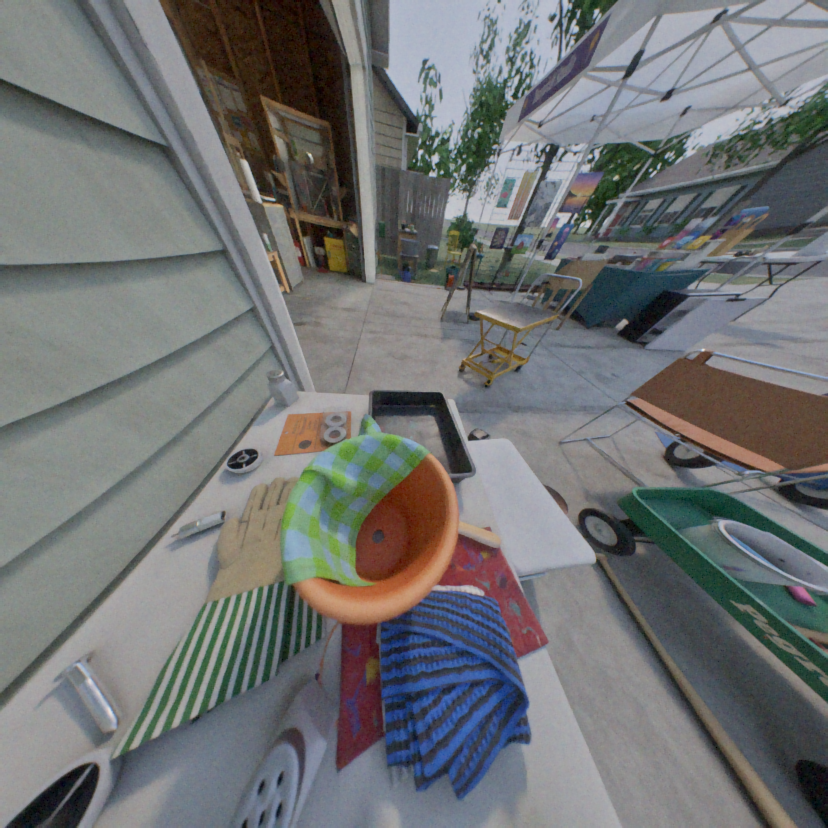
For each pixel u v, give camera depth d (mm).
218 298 485
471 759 224
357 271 4977
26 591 294
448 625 256
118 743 231
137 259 367
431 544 232
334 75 4032
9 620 289
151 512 377
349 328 2766
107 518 336
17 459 275
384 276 5286
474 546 362
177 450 409
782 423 909
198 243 449
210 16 3867
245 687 240
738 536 909
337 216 4667
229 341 515
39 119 313
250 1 3787
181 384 408
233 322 532
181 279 419
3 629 287
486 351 2210
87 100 344
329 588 172
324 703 240
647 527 922
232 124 4251
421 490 303
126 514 352
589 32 2385
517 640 294
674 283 3139
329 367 2029
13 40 307
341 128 4305
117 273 344
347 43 2784
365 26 3325
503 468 916
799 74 3183
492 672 246
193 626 267
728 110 3558
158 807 225
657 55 1977
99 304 323
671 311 2951
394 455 299
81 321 307
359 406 596
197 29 3926
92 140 347
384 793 228
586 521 1109
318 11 3791
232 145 3885
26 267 285
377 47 4113
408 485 328
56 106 328
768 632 746
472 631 255
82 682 255
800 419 884
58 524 296
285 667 263
